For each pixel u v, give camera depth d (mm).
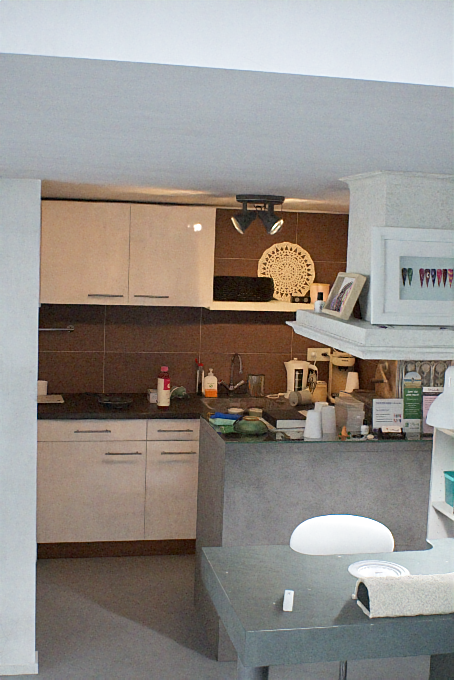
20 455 3655
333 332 2676
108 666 3850
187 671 3834
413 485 4032
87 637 4125
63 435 4997
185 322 5676
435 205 2596
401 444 3998
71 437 5008
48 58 1103
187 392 5728
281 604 2577
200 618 4353
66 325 5528
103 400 5262
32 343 3616
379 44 1167
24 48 1079
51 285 5140
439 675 3166
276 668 3891
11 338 3597
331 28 1152
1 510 3664
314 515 3951
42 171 3085
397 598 2509
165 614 4418
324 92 1281
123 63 1120
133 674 3788
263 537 3915
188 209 5251
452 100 1302
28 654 3752
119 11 1096
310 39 1148
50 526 5038
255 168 2652
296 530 3212
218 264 5678
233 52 1130
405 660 4005
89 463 5044
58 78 1243
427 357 2455
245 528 3893
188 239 5270
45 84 1296
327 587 2719
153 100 1415
